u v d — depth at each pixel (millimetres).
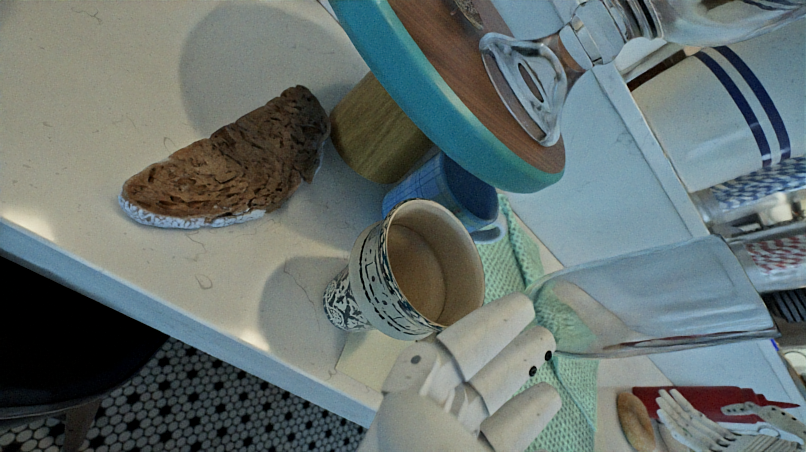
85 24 187
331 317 208
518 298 84
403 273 219
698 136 371
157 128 191
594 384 459
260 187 210
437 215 184
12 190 139
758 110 336
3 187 137
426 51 137
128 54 197
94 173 161
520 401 96
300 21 333
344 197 275
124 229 160
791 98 320
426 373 69
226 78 240
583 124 391
